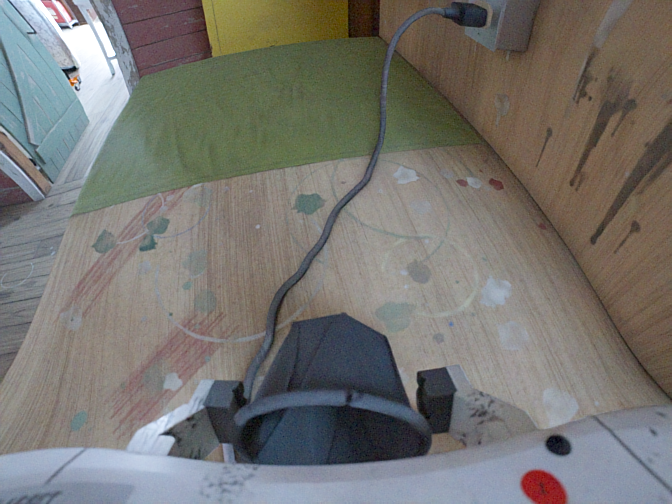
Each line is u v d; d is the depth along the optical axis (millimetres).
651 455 53
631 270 233
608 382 226
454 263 312
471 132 452
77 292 292
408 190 375
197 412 94
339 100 507
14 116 1600
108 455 63
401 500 53
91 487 55
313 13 935
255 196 373
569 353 247
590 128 250
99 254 324
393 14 615
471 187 379
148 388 236
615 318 255
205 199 372
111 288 296
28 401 221
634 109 204
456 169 399
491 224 342
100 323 271
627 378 226
